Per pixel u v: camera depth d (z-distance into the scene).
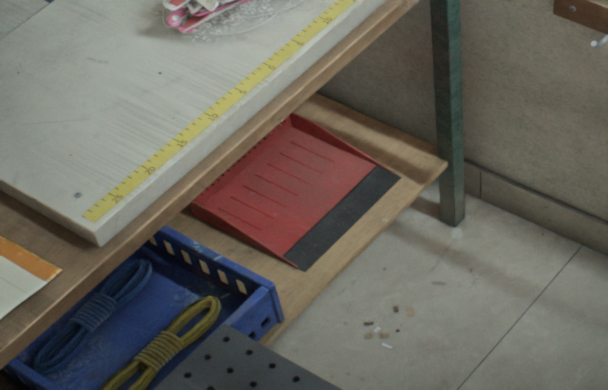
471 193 2.326
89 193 1.366
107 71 1.503
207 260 1.868
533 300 2.158
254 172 2.116
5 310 1.291
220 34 1.525
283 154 2.142
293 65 1.513
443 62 1.930
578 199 2.162
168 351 1.825
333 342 2.105
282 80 1.508
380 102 2.297
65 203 1.357
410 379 2.049
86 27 1.560
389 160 2.132
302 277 1.960
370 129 2.184
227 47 1.529
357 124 2.194
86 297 1.932
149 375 1.802
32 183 1.378
